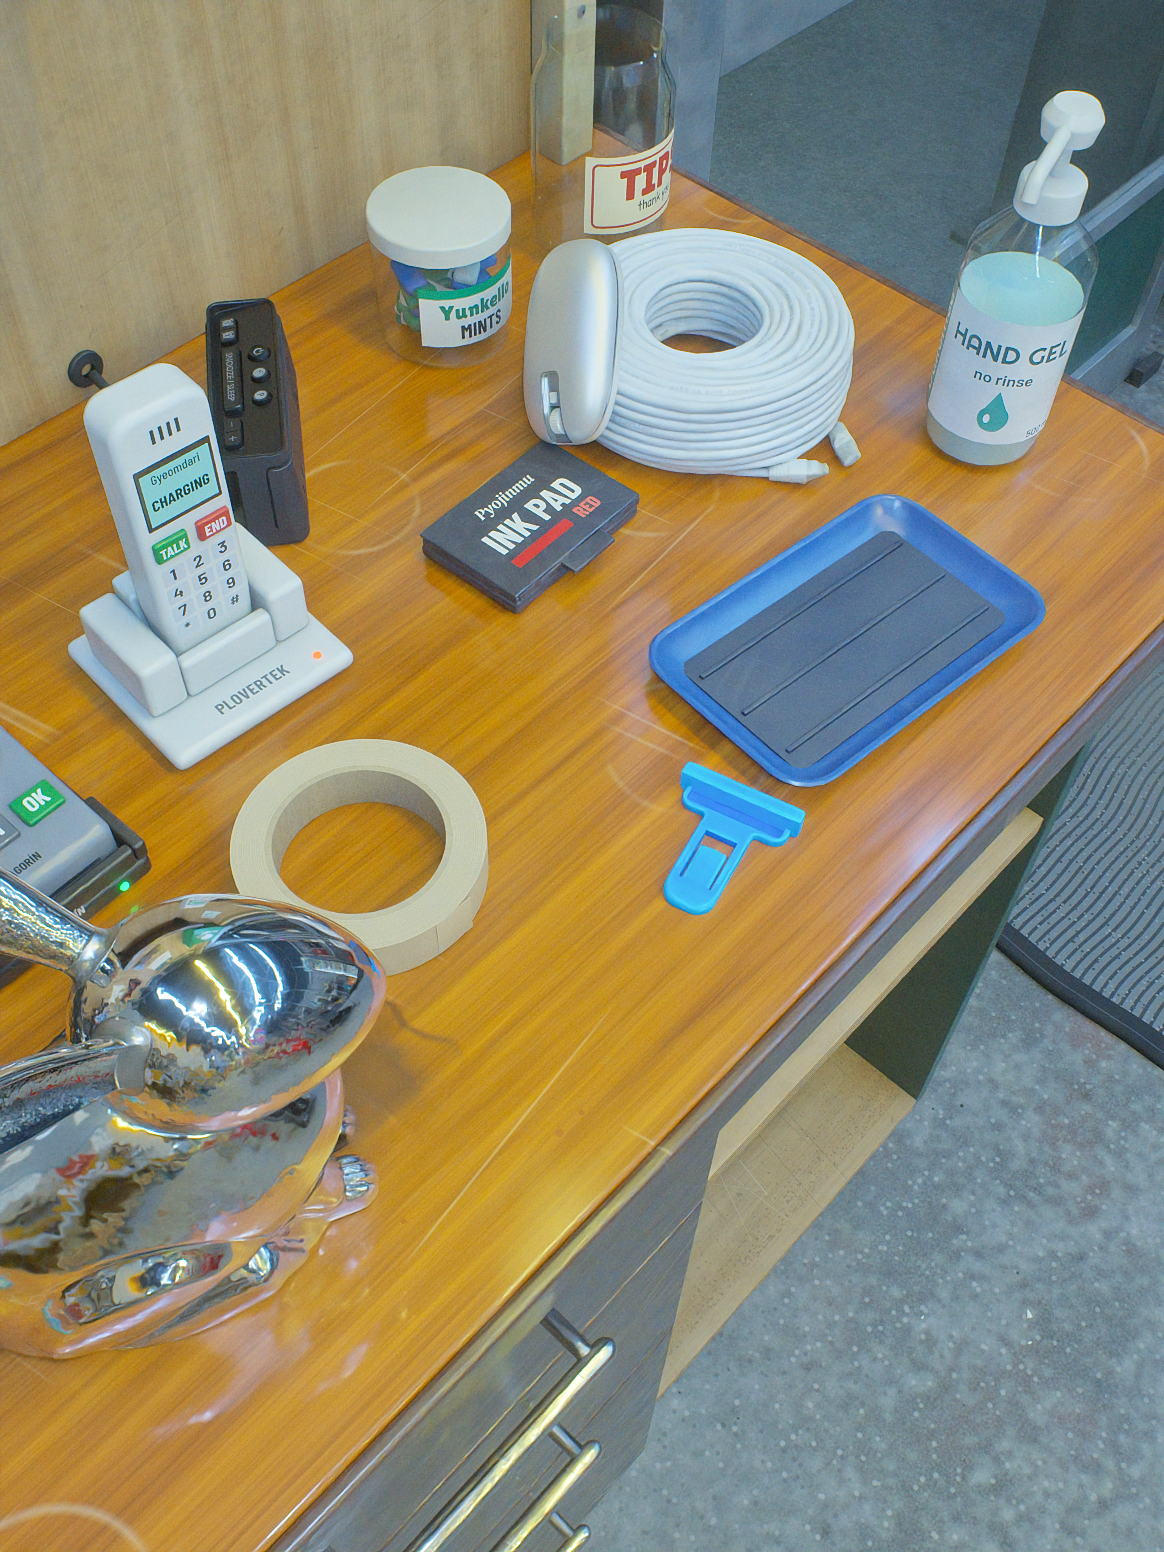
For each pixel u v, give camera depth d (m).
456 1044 0.637
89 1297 0.496
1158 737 1.892
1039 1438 1.405
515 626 0.777
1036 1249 1.510
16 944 0.448
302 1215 0.569
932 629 0.776
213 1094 0.450
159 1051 0.442
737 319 0.882
